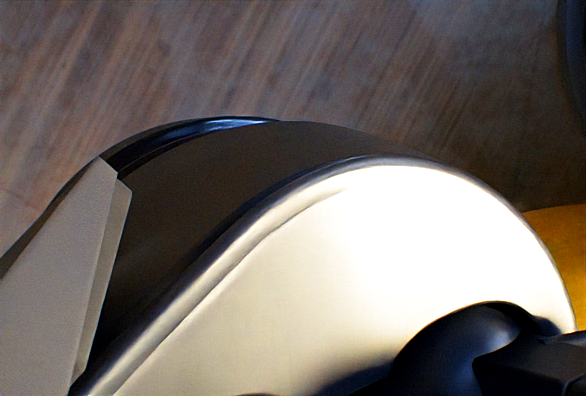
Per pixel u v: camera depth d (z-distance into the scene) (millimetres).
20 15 273
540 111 300
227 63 284
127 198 115
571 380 129
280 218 119
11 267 85
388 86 292
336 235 124
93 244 99
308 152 129
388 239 129
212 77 283
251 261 116
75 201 104
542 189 303
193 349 112
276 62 286
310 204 121
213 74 283
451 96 295
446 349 136
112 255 104
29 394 74
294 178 123
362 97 291
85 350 89
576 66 294
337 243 124
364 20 288
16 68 274
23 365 76
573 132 303
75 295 89
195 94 283
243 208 119
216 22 282
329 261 124
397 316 131
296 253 121
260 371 118
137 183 138
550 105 300
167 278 114
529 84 299
